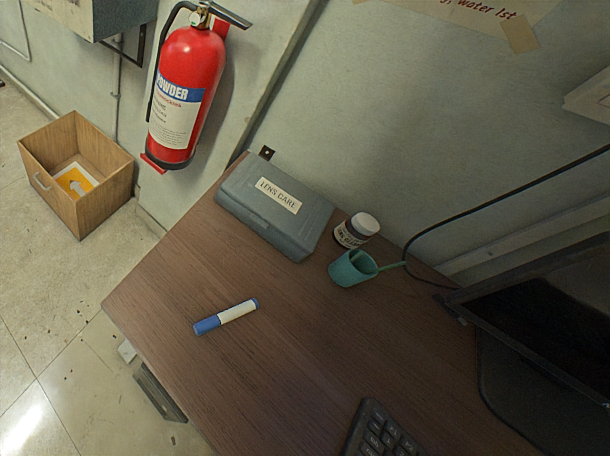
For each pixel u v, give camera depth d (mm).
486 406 468
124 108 1248
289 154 772
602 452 433
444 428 448
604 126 397
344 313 554
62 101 1692
